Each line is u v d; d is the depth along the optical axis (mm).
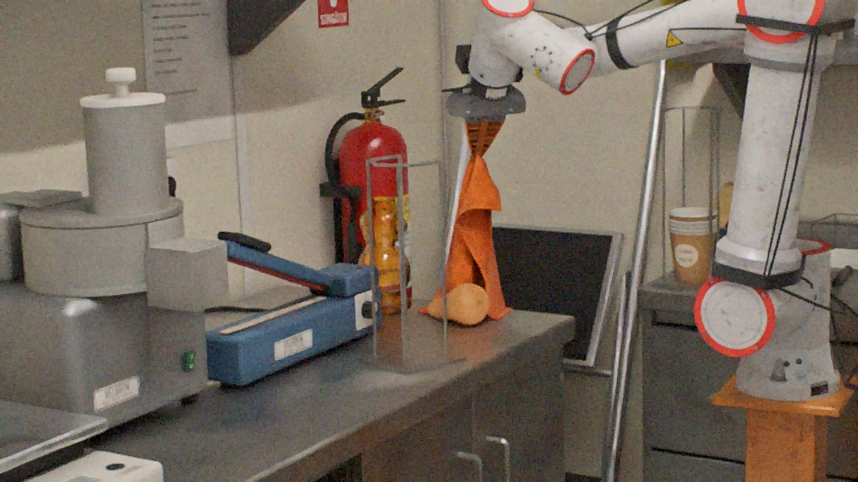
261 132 2682
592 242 2937
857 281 2556
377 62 2988
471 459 2195
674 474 2618
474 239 2449
